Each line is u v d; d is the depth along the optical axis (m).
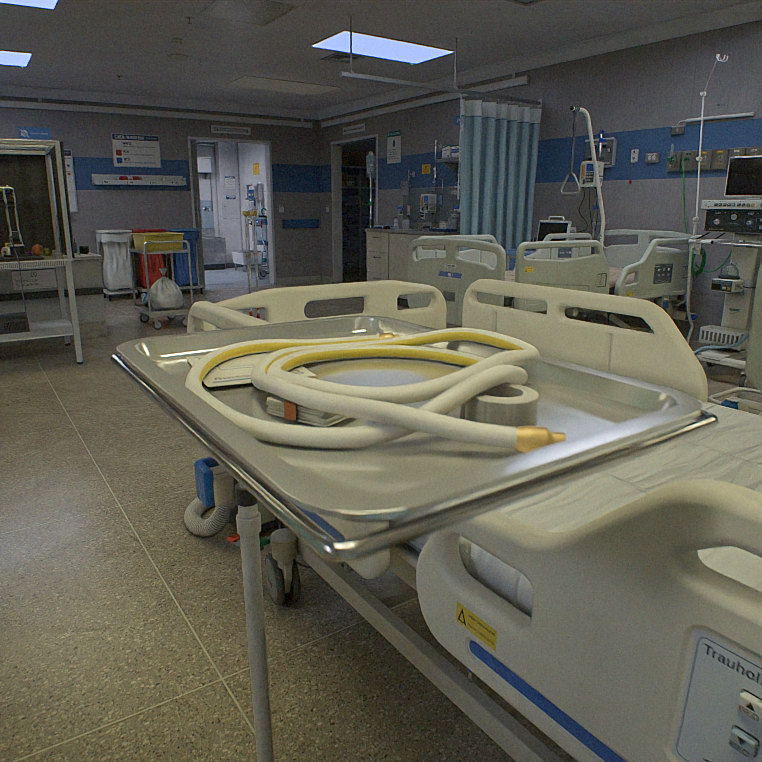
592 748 0.641
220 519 2.068
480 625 0.765
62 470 2.705
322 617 1.733
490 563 0.826
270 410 0.472
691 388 1.486
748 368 2.479
